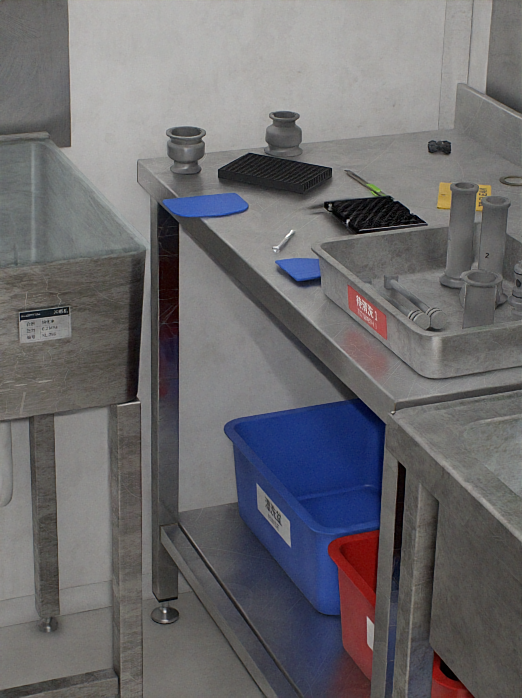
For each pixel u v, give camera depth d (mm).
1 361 2340
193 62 2881
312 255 2453
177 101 2896
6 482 2905
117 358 2404
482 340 2076
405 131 3079
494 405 2023
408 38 3011
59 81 2804
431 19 3013
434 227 2377
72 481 3099
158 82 2871
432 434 1951
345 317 2251
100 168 2891
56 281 2320
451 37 3036
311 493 3157
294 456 3119
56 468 3077
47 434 2953
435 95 3074
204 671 3006
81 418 3057
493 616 1911
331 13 2939
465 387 2064
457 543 1971
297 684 2631
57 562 3057
